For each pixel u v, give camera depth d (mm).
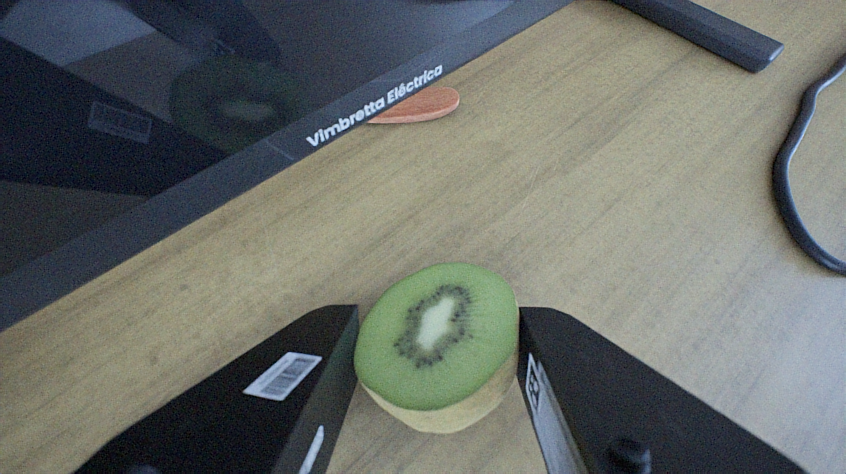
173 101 78
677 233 173
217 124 89
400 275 160
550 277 161
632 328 151
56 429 130
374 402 135
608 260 166
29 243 78
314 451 78
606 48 243
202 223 172
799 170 193
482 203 180
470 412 98
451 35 123
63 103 66
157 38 69
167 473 60
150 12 66
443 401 94
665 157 197
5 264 78
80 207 80
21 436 129
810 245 166
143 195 88
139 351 143
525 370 109
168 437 67
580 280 161
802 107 214
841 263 161
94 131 72
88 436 129
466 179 187
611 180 188
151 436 68
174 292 155
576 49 242
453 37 125
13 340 144
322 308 119
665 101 218
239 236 169
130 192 86
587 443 64
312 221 173
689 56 240
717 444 65
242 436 67
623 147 200
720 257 167
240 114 91
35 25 57
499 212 178
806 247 167
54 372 139
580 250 168
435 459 127
